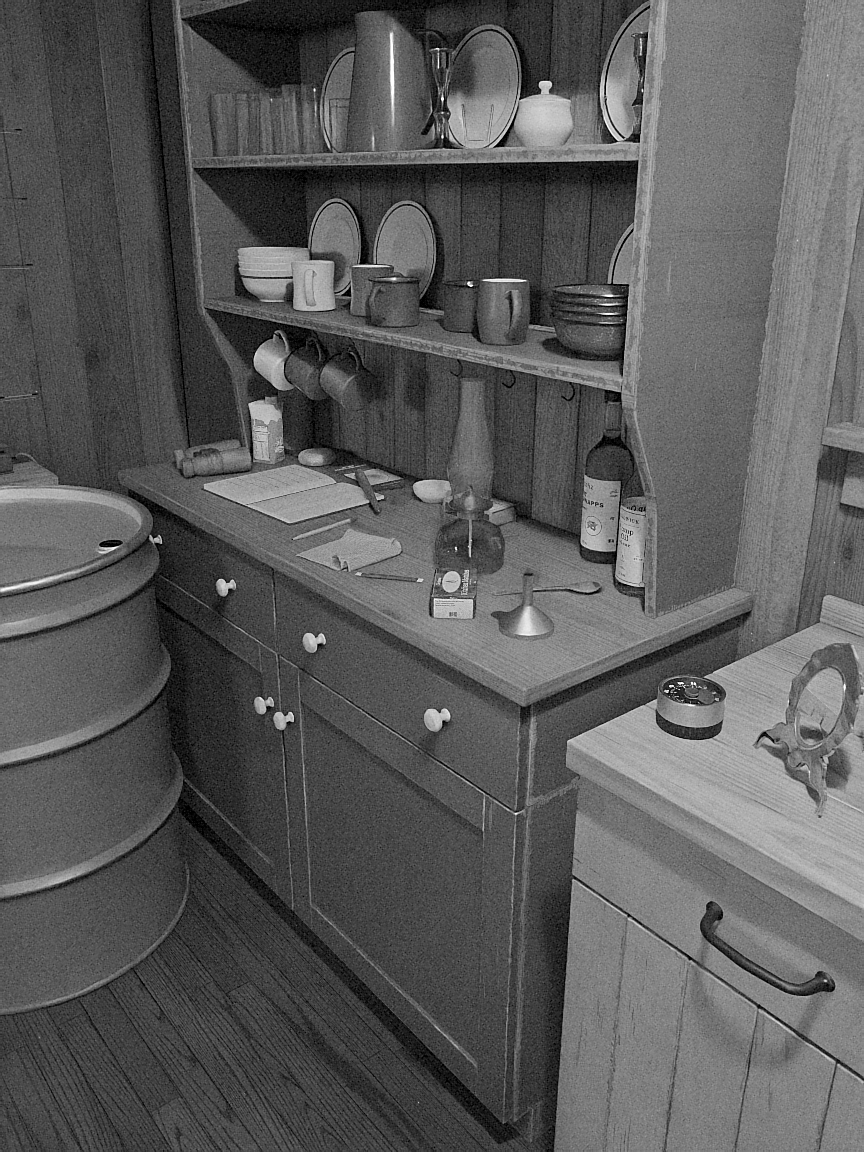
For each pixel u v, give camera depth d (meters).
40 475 2.286
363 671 1.575
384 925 1.739
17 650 1.642
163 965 1.998
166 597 2.161
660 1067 1.172
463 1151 1.618
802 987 0.937
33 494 2.116
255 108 2.086
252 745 2.004
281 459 2.265
